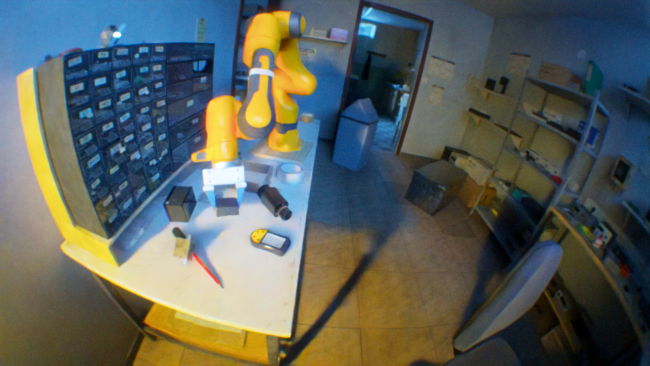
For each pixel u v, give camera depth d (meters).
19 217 0.211
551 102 1.547
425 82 2.961
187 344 0.719
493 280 1.488
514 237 1.819
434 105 3.131
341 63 2.906
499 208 2.301
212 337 0.762
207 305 0.417
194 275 0.474
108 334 0.524
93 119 0.301
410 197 2.379
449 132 3.329
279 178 0.903
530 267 0.403
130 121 0.430
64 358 0.237
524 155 1.788
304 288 1.312
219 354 0.728
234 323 0.400
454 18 2.434
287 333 0.406
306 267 1.459
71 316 0.353
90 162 0.308
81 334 0.372
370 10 4.235
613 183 0.802
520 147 2.062
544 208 1.621
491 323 0.442
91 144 0.307
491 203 2.502
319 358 0.936
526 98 1.935
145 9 0.553
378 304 1.273
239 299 0.452
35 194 0.279
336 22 2.617
